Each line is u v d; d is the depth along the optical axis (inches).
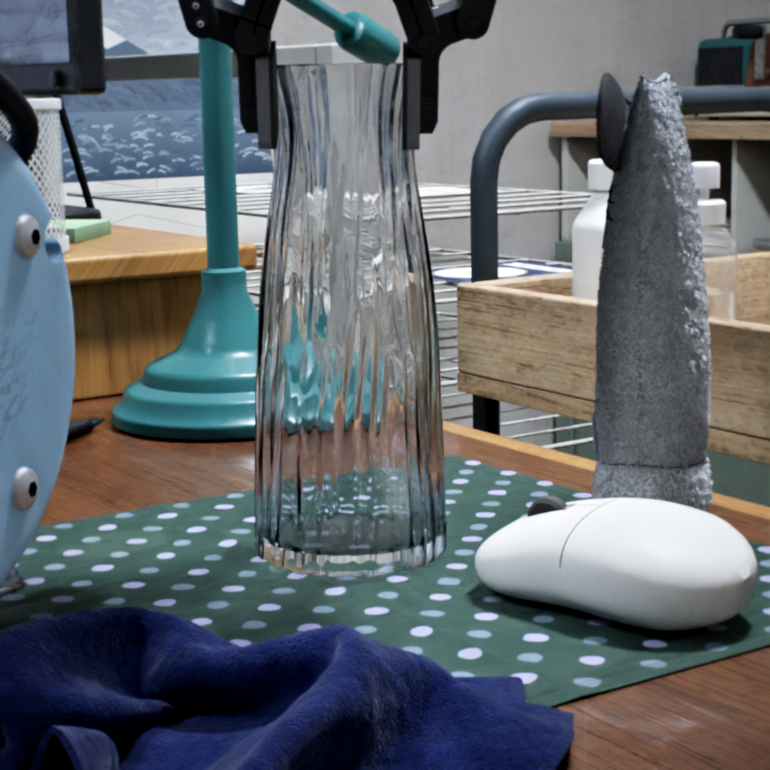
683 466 27.19
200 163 93.60
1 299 10.90
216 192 37.93
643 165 26.26
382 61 42.43
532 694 20.96
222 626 23.88
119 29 91.69
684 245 26.78
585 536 23.43
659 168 26.31
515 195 55.34
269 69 24.46
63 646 18.88
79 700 18.33
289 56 45.34
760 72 113.07
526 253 128.19
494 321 38.53
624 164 26.51
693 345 27.03
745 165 112.81
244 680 19.02
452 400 126.00
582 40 128.60
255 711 19.20
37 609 24.90
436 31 24.13
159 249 42.34
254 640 23.25
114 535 28.93
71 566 27.10
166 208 92.20
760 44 112.81
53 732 16.72
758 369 31.69
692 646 22.63
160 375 37.67
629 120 26.31
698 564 22.64
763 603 24.42
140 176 91.53
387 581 25.84
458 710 18.80
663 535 23.04
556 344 36.71
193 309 43.23
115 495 31.93
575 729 19.90
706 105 43.56
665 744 19.41
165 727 19.25
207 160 37.89
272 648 19.06
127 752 18.87
